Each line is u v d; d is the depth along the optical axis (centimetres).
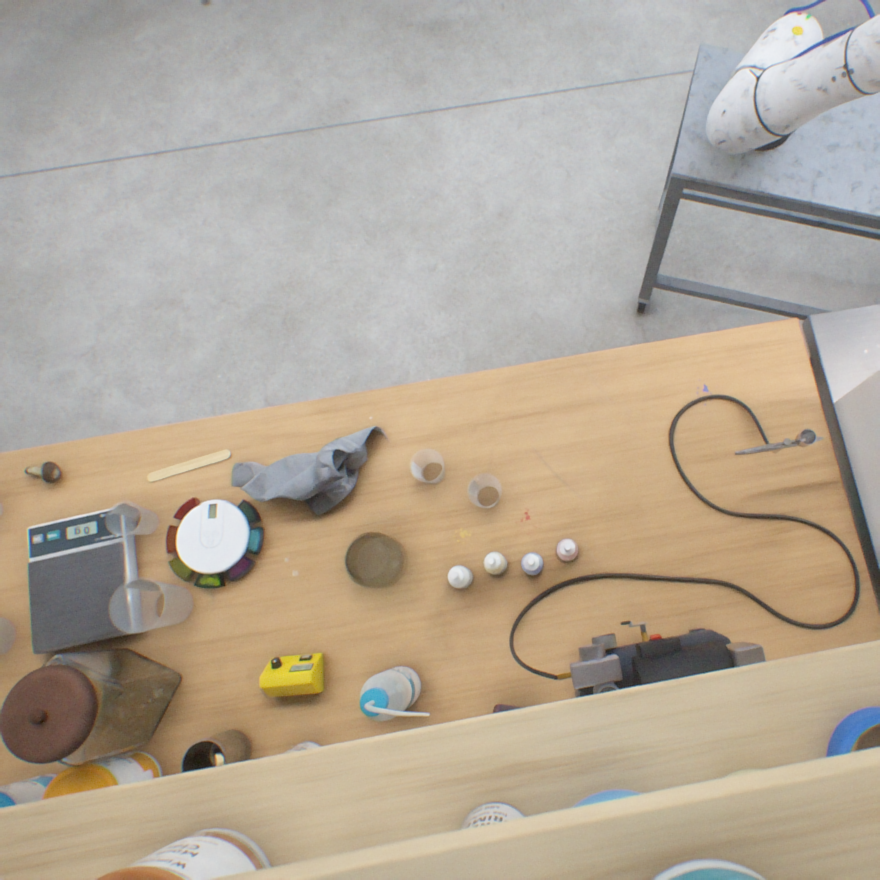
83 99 240.9
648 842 26.6
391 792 57.3
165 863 47.7
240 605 114.3
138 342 220.5
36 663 112.2
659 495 118.6
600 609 114.3
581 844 26.5
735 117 126.4
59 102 240.6
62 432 213.8
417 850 26.7
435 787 57.4
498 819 52.7
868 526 117.1
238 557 113.5
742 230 229.9
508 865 26.4
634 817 26.8
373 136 237.7
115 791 57.3
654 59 245.0
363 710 94.1
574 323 222.3
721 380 123.3
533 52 245.6
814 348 126.0
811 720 58.6
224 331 221.4
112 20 248.4
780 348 124.7
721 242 228.9
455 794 57.3
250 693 111.2
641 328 221.9
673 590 115.0
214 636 113.2
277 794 57.3
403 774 57.6
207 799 57.2
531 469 119.6
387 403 122.3
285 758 57.9
